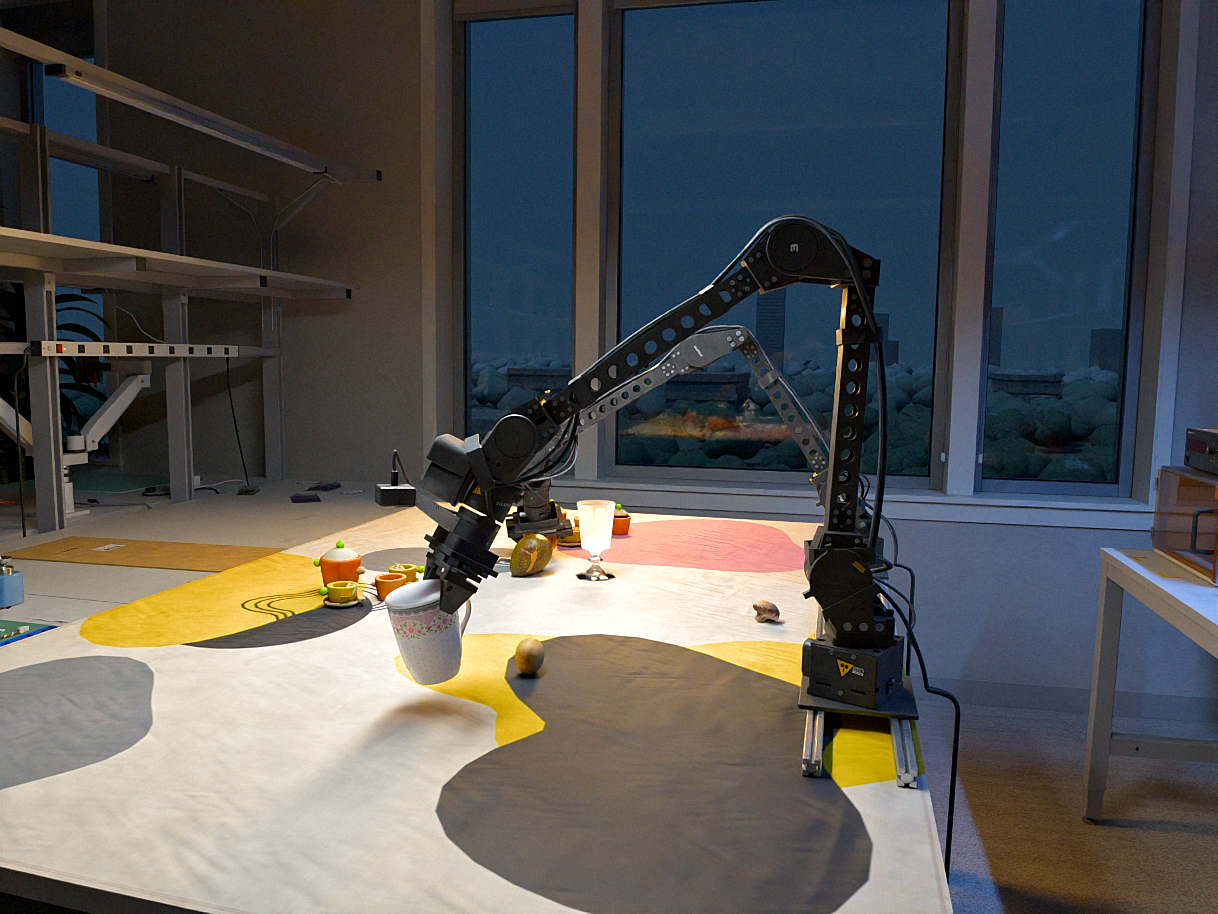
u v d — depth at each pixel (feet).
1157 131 10.793
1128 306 11.195
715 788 2.973
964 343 11.229
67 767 3.028
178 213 10.157
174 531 8.570
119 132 13.450
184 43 13.048
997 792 9.121
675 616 4.984
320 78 12.624
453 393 13.271
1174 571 7.370
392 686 3.862
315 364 13.113
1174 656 10.919
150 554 7.506
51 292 8.390
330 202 12.789
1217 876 7.553
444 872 2.459
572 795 2.914
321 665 4.109
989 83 10.839
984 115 10.892
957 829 8.386
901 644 3.635
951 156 11.404
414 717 3.531
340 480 13.221
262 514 9.565
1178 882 7.474
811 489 11.786
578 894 2.366
